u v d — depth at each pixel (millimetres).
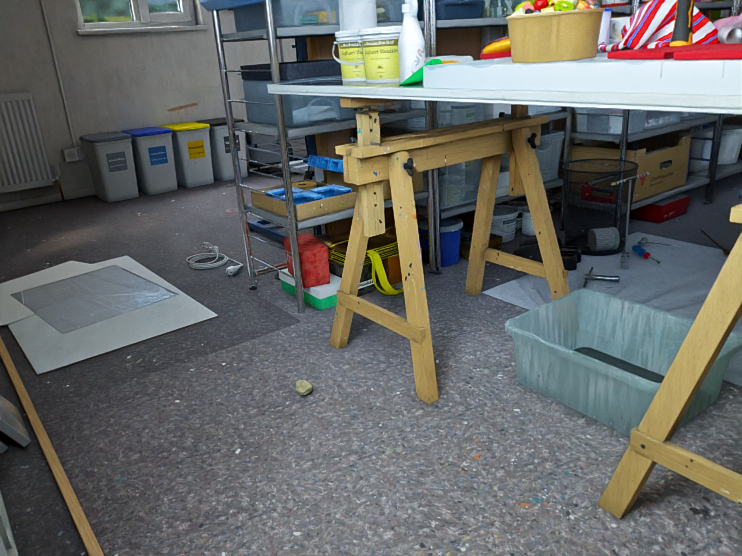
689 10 1071
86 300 2432
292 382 1742
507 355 1809
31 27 3905
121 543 1203
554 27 1011
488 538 1155
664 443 1081
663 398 1069
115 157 4033
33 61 3957
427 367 1588
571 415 1507
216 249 2895
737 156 3391
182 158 4313
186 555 1164
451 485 1299
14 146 3929
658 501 1217
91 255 3012
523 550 1123
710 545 1107
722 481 1005
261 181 4451
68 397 1744
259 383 1748
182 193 4236
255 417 1587
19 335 2156
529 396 1597
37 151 4011
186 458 1444
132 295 2451
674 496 1227
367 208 1594
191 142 4308
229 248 2975
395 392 1657
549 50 1029
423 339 1580
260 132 2058
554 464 1341
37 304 2425
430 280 2410
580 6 1035
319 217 2070
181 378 1804
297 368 1816
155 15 4401
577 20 1006
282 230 3212
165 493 1333
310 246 2209
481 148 1761
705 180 3093
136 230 3398
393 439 1462
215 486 1344
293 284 2321
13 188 3982
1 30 3816
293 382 1741
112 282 2609
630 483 1149
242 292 2420
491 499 1252
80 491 1357
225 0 1908
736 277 942
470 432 1468
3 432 1598
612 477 1178
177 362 1901
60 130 4149
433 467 1357
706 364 1001
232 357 1908
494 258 2105
